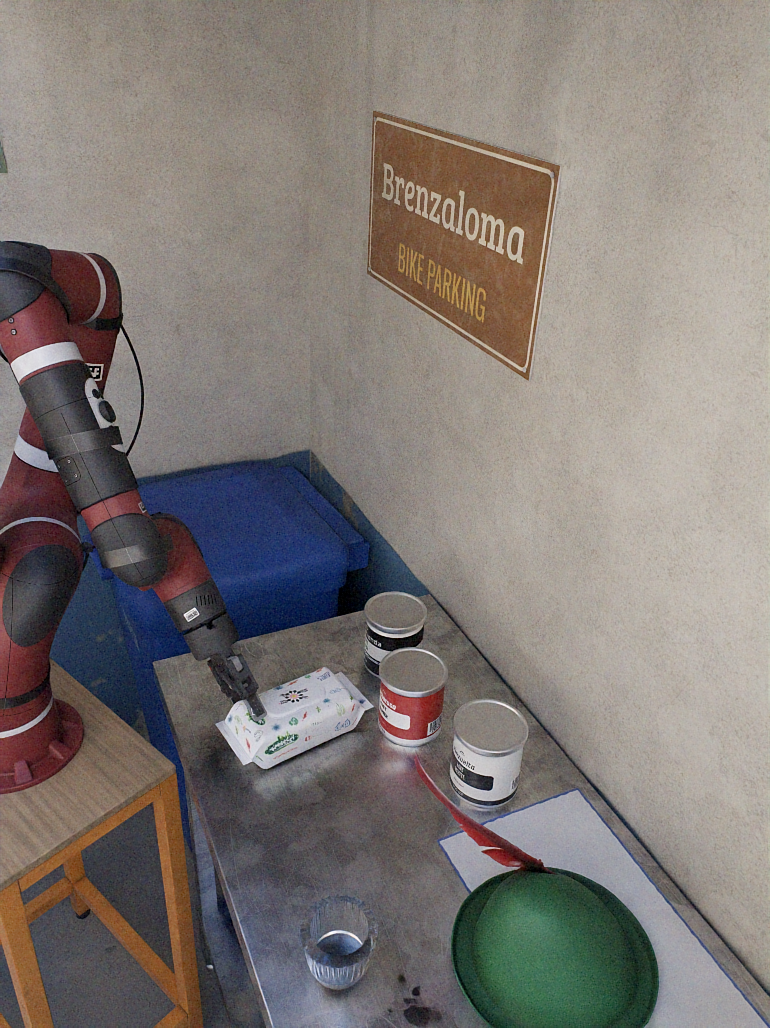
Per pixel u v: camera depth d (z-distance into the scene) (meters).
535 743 1.350
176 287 1.913
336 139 1.745
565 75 1.070
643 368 1.032
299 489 2.047
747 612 0.950
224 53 1.736
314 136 1.849
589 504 1.179
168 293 1.912
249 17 1.725
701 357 0.945
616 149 1.010
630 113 0.979
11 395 1.873
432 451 1.597
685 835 1.120
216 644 1.270
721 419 0.934
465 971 1.020
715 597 0.991
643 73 0.951
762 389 0.877
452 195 1.359
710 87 0.872
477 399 1.409
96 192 1.755
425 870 1.140
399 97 1.471
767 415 0.877
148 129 1.742
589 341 1.117
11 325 1.099
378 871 1.136
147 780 1.348
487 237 1.288
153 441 2.064
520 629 1.415
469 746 1.187
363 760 1.304
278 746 1.267
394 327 1.652
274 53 1.775
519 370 1.272
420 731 1.318
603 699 1.233
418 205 1.468
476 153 1.275
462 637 1.576
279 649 1.525
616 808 1.254
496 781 1.209
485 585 1.500
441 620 1.619
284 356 2.105
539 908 0.951
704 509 0.981
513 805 1.241
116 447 1.135
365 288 1.745
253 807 1.219
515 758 1.204
